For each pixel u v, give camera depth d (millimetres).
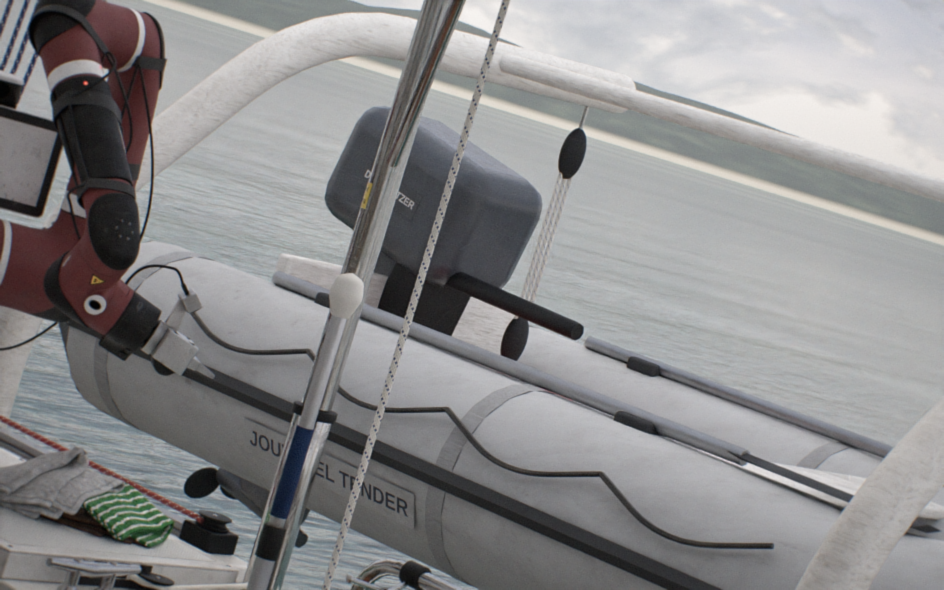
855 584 3781
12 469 4071
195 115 5131
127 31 4233
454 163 3375
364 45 5395
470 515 5055
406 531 5207
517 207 6120
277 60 5239
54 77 4121
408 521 5178
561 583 4916
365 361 5361
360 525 5348
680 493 4810
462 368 5302
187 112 5128
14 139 4331
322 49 5312
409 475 5150
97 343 5794
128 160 4301
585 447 4980
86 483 4064
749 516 4718
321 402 4078
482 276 6150
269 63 5228
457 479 5067
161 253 5888
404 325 3391
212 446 5606
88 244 4018
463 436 5110
